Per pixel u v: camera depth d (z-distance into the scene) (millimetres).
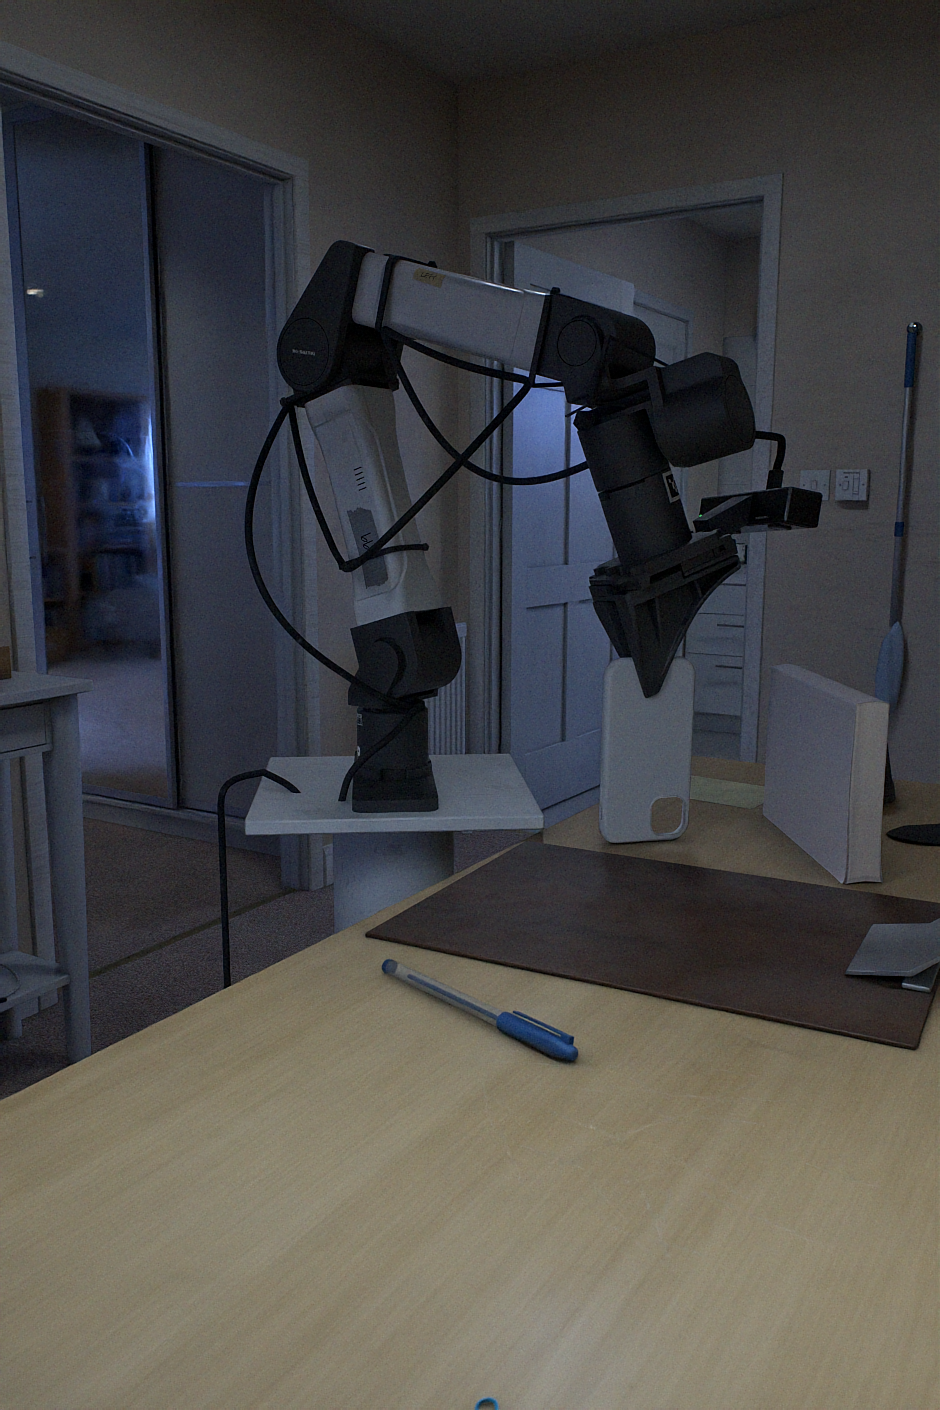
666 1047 572
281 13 3060
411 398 936
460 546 4038
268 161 3052
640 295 5099
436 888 808
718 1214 437
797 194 3291
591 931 719
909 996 625
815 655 3457
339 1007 617
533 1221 433
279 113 3088
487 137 3757
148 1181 458
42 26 2455
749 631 3537
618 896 783
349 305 941
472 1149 481
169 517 3931
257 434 3685
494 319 884
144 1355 364
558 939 706
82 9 2535
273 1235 424
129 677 4096
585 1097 523
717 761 1211
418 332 926
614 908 760
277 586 3387
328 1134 492
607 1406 344
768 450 3425
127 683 4106
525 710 4236
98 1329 376
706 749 5544
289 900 3416
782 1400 346
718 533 870
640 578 836
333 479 993
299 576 3339
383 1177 461
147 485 3913
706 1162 472
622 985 639
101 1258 411
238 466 3745
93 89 2562
